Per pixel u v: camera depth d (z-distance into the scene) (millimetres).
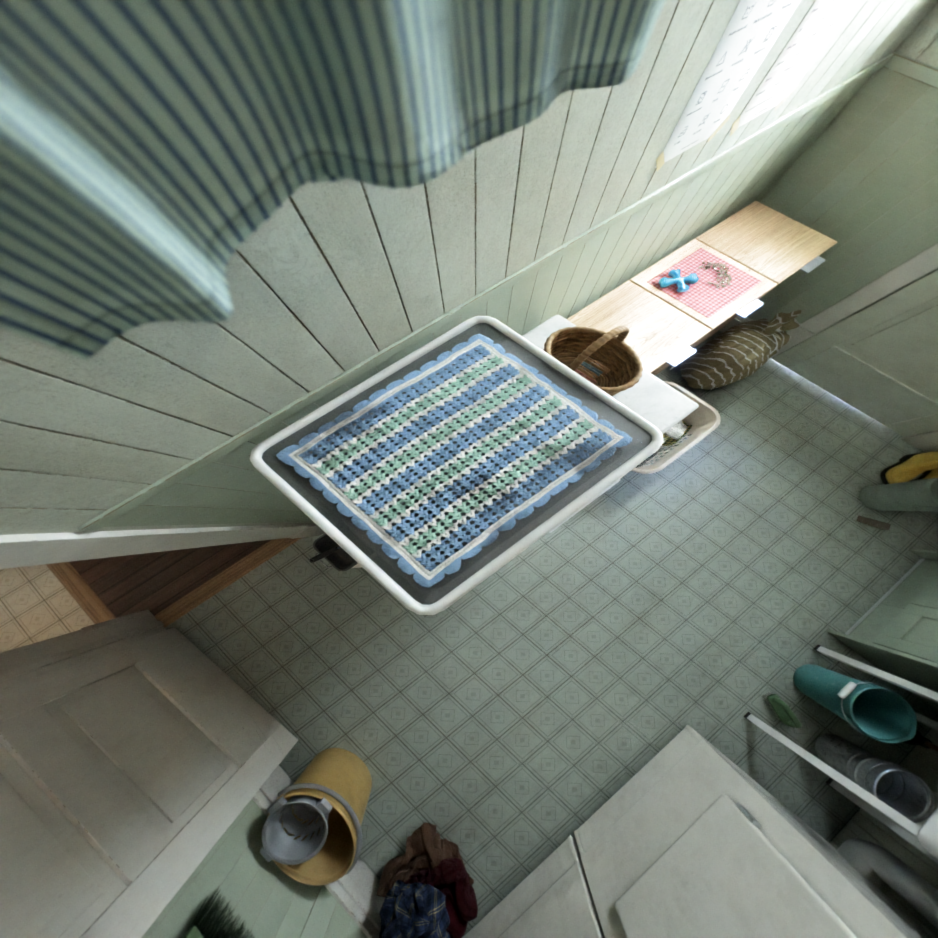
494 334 579
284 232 350
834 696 1182
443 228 472
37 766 807
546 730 1303
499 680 1351
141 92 85
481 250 561
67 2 70
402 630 1404
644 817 1086
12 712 865
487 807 1237
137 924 695
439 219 455
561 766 1271
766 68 607
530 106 141
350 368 620
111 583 1460
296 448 515
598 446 514
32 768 799
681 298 1058
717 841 897
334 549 1218
